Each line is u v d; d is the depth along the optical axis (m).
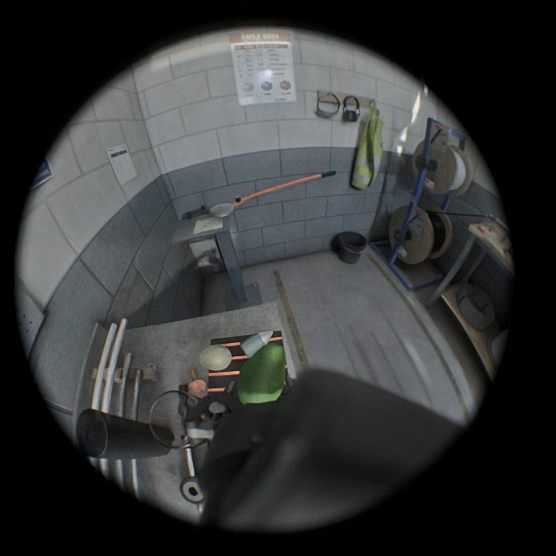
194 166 1.162
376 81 0.764
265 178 1.339
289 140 1.143
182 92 0.756
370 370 1.075
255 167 1.260
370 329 1.293
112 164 0.570
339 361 1.163
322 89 0.862
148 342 0.456
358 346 1.215
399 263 1.755
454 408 0.678
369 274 1.697
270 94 0.875
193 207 1.392
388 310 1.381
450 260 1.410
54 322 0.281
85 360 0.350
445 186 0.902
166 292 1.033
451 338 1.055
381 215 1.769
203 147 1.078
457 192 0.961
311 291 1.637
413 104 0.856
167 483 0.203
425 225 1.219
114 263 0.602
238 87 0.810
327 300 1.545
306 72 0.762
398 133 1.101
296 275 1.800
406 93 0.789
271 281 1.780
